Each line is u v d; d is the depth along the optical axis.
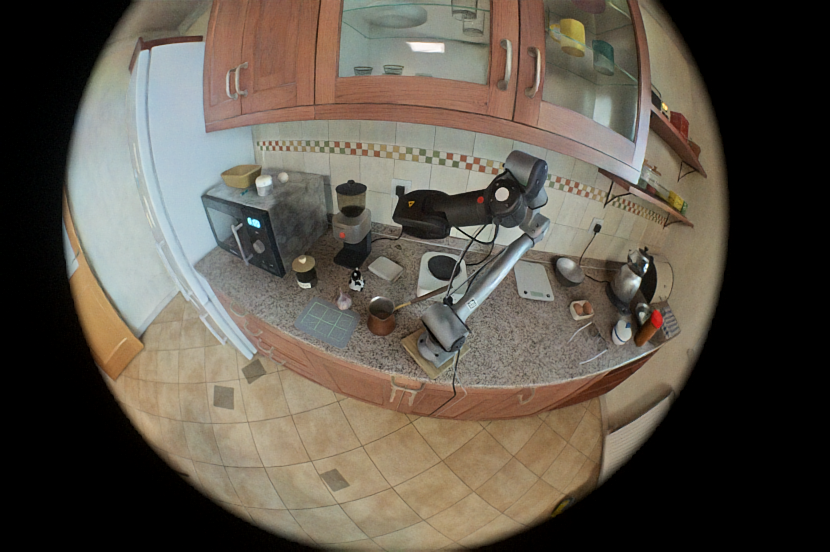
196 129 0.570
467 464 0.529
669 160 0.349
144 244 0.862
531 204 0.437
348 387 0.740
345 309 0.600
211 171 0.712
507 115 0.374
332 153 0.871
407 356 0.478
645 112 0.210
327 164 0.899
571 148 0.354
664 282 0.372
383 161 0.831
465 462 0.544
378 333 0.523
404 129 0.752
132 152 0.376
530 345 0.473
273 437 0.578
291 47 0.405
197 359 0.807
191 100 0.493
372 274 0.749
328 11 0.340
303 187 0.728
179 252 0.561
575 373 0.339
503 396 0.483
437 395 0.561
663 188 0.423
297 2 0.334
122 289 0.502
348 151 0.846
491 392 0.471
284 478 0.337
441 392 0.523
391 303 0.546
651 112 0.247
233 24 0.374
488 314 0.597
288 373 1.014
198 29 0.634
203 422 0.406
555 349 0.437
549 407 0.557
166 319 0.925
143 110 0.267
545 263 0.813
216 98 0.524
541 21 0.244
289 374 1.009
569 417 0.581
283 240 0.652
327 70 0.418
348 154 0.856
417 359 0.460
